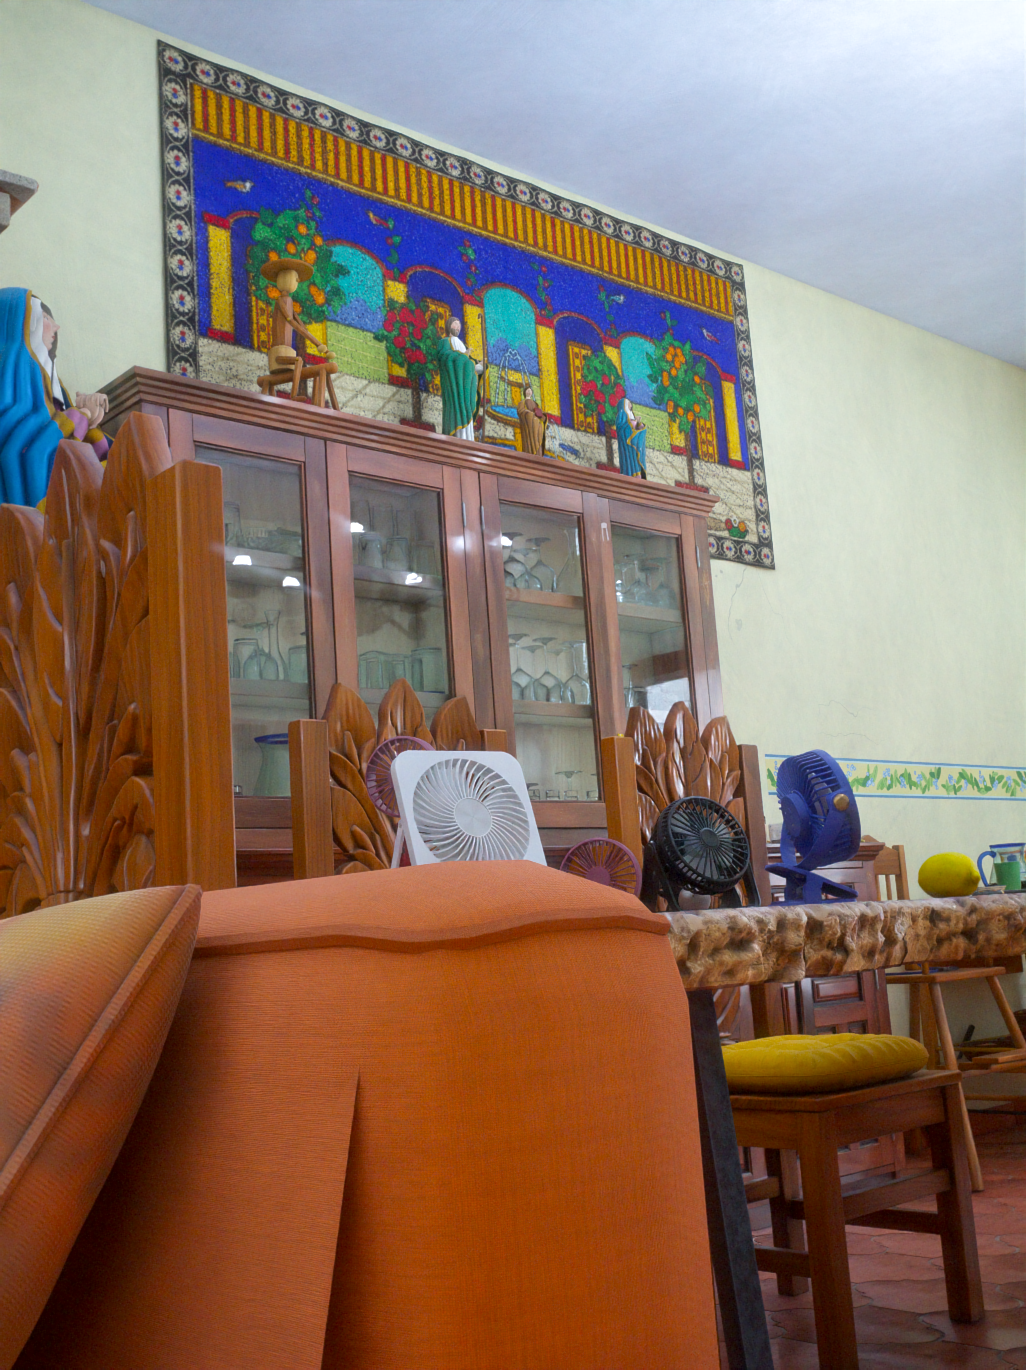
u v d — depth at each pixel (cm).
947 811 535.6
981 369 608.0
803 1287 310.3
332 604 337.4
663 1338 54.5
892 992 495.1
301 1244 53.4
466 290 418.5
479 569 368.8
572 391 440.4
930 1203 397.7
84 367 334.8
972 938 178.8
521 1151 52.5
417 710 269.0
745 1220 154.7
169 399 317.0
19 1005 56.6
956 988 520.2
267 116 381.5
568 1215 52.7
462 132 418.8
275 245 375.9
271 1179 55.8
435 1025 52.6
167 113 360.8
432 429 400.1
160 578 118.8
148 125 357.5
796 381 519.1
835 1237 256.1
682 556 421.7
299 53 377.1
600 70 393.4
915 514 555.6
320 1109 54.8
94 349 337.3
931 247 511.2
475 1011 52.9
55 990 57.2
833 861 200.7
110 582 128.5
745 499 486.1
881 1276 320.4
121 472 126.6
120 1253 62.5
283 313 352.6
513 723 367.5
